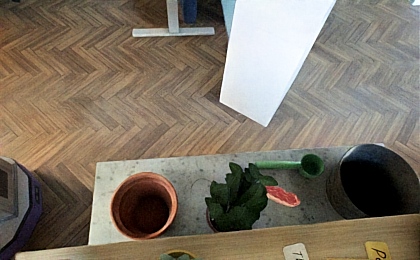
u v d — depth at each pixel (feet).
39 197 4.881
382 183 2.607
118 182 2.546
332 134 6.229
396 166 2.473
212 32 7.437
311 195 2.603
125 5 7.912
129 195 2.254
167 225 1.983
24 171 4.787
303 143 6.068
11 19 7.349
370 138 6.244
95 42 7.138
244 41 4.482
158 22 7.650
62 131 5.841
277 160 2.757
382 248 1.411
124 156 5.655
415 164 5.994
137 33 7.244
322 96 6.744
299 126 6.277
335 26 8.044
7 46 6.886
